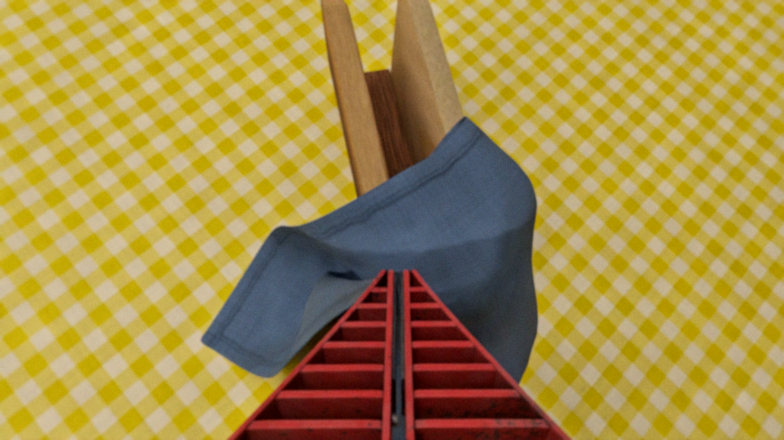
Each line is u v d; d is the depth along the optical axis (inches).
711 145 13.04
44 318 10.08
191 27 12.65
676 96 13.45
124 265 10.57
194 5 12.88
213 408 9.84
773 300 11.78
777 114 13.57
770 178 12.88
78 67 11.97
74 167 11.16
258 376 10.11
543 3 14.05
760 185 12.78
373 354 4.47
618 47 13.80
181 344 10.17
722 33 14.33
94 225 10.78
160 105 11.86
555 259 11.58
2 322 9.98
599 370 10.84
